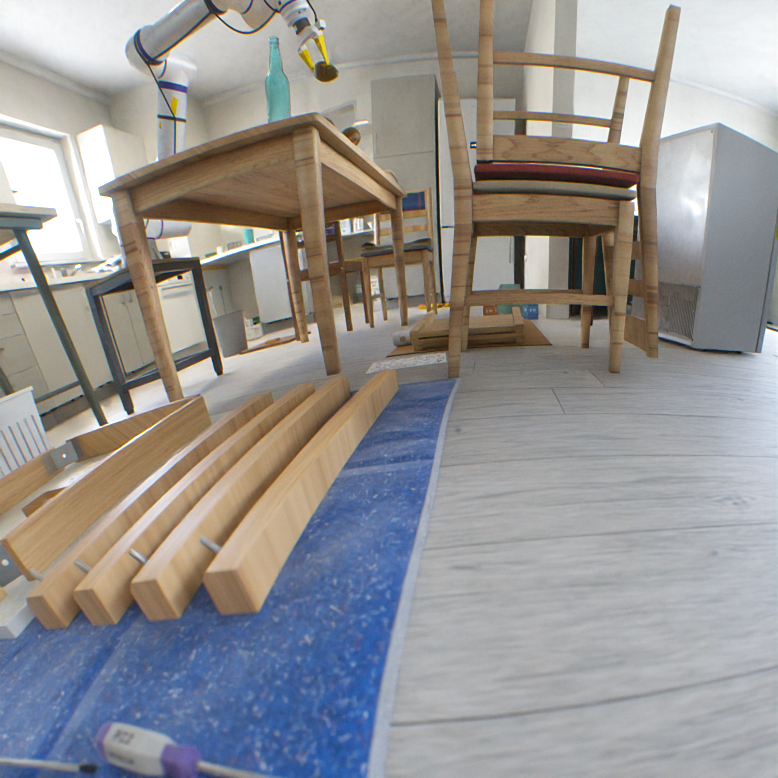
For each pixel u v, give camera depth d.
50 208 0.443
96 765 0.170
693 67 2.372
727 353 1.537
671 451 0.613
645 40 2.058
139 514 0.393
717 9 1.519
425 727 0.250
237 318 1.989
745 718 0.261
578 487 0.505
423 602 0.339
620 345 0.975
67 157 1.135
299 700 0.249
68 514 0.340
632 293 1.017
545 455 0.578
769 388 1.075
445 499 0.474
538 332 1.595
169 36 0.457
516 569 0.378
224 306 3.003
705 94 2.752
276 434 0.528
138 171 0.506
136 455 0.484
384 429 0.656
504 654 0.301
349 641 0.295
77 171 1.228
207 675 0.252
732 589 0.367
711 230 1.167
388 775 0.221
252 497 0.446
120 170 1.444
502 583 0.362
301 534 0.406
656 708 0.269
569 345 1.359
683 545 0.418
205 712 0.227
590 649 0.308
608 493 0.496
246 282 3.093
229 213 1.041
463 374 0.981
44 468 0.546
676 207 1.247
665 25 0.491
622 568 0.385
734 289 1.352
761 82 2.352
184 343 2.548
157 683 0.236
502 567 0.380
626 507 0.472
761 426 0.763
